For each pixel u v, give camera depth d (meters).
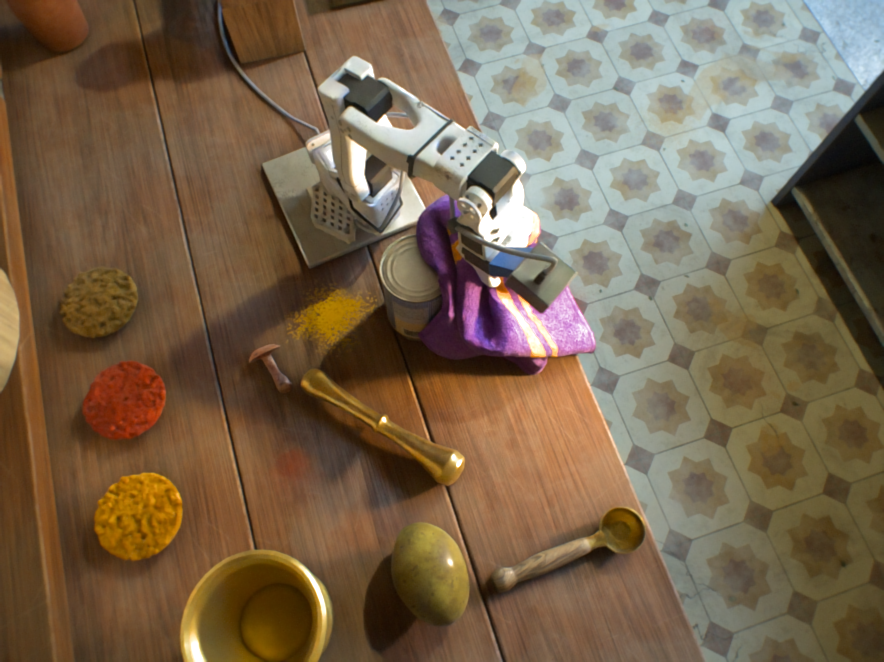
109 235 0.826
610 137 1.889
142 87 0.906
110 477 0.722
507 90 1.946
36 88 0.905
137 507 0.683
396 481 0.721
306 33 0.939
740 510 1.530
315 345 0.776
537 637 0.668
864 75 1.970
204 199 0.844
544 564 0.670
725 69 1.975
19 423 0.377
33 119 0.887
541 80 1.959
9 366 0.385
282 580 0.647
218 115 0.890
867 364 1.654
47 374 0.763
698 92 1.945
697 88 1.950
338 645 0.665
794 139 1.888
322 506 0.712
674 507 1.532
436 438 0.738
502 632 0.669
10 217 0.430
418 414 0.747
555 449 0.734
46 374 0.763
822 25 2.036
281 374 0.747
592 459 0.730
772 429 1.596
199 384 0.759
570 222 1.793
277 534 0.702
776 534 1.511
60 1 0.863
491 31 2.024
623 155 1.868
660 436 1.590
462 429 0.741
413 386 0.773
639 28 2.029
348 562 0.692
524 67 1.976
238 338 0.779
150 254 0.817
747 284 1.730
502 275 0.591
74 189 0.849
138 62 0.921
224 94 0.902
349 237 0.798
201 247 0.820
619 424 1.600
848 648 1.429
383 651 0.663
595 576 0.688
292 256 0.816
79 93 0.902
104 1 0.959
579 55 1.992
